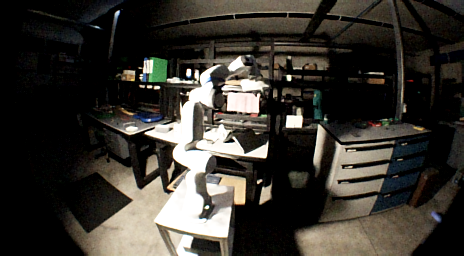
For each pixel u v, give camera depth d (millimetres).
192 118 617
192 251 525
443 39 1920
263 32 4322
